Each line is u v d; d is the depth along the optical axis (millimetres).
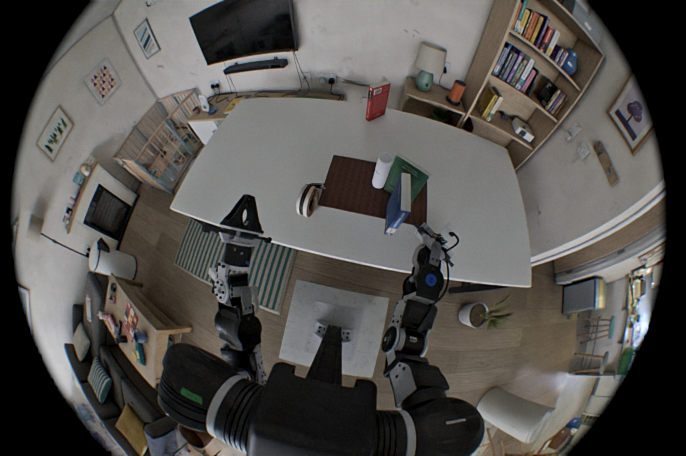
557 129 576
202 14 596
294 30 829
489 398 724
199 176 763
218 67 1216
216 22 701
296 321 773
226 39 865
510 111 900
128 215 1493
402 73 1070
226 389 118
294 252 1374
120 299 749
